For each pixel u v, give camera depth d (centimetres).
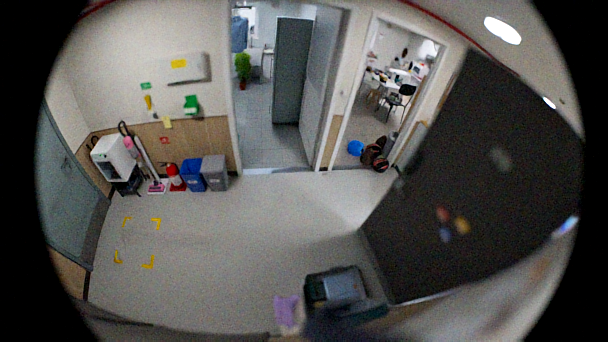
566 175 26.3
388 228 153.2
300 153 290.8
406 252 131.1
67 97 78.3
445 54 159.1
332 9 147.8
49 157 59.9
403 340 20.2
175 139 179.8
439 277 96.8
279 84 279.5
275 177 250.8
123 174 153.4
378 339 24.7
